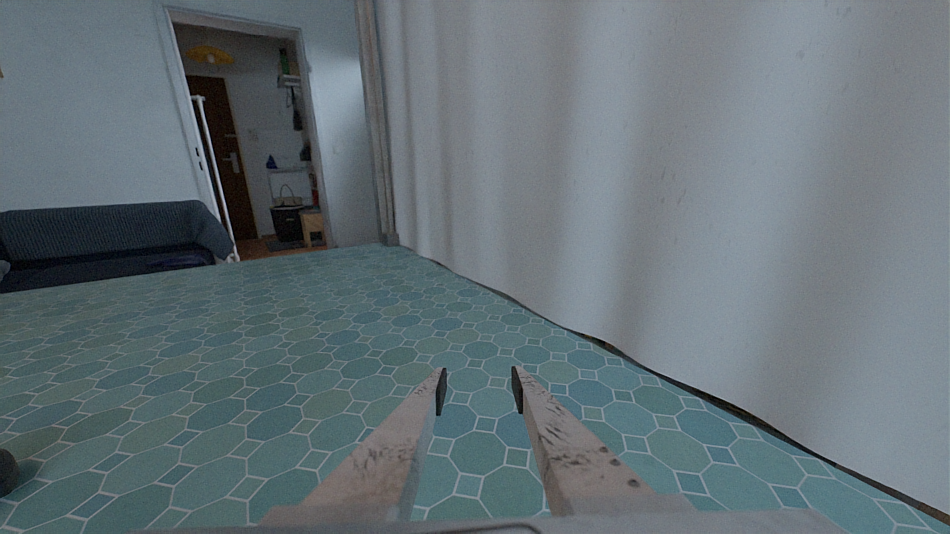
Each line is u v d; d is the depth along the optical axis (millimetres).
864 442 278
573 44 431
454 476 286
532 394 144
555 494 89
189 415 360
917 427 254
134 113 2403
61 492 277
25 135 2169
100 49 2251
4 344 509
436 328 539
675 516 61
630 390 389
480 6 568
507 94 562
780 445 313
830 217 277
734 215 328
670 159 366
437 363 446
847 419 283
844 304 275
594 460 96
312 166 4554
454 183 737
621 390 390
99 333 538
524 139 548
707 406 363
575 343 490
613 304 471
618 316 466
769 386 334
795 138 286
